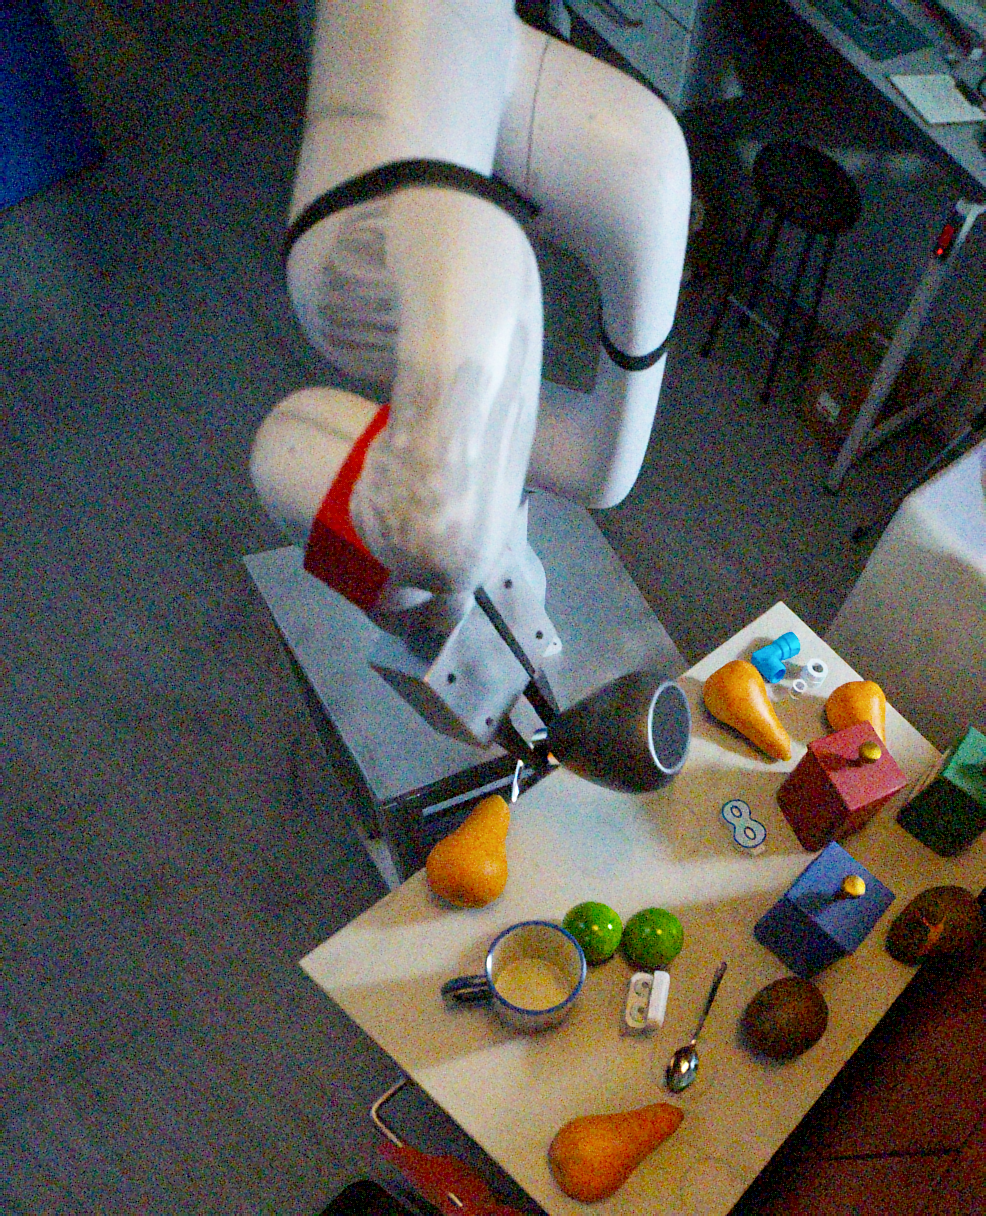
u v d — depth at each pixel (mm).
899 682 973
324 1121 1291
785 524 2097
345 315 334
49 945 1259
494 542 368
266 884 1390
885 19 1579
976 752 754
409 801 750
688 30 1656
